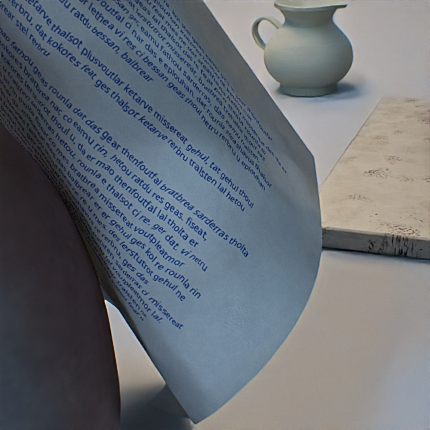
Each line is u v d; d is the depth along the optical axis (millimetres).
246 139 333
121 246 312
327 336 468
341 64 876
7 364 272
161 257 309
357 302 501
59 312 290
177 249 308
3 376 272
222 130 319
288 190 346
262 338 315
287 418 404
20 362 276
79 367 300
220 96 328
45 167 329
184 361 322
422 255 544
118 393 341
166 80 305
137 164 302
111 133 299
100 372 315
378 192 610
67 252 301
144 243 308
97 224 314
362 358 447
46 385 285
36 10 291
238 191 317
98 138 299
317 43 865
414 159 667
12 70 307
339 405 411
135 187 304
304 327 478
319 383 429
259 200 325
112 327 488
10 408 275
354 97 888
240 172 321
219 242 309
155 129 302
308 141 768
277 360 449
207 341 316
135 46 300
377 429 394
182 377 328
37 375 281
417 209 579
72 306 297
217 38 357
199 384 324
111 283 333
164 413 412
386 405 410
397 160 667
